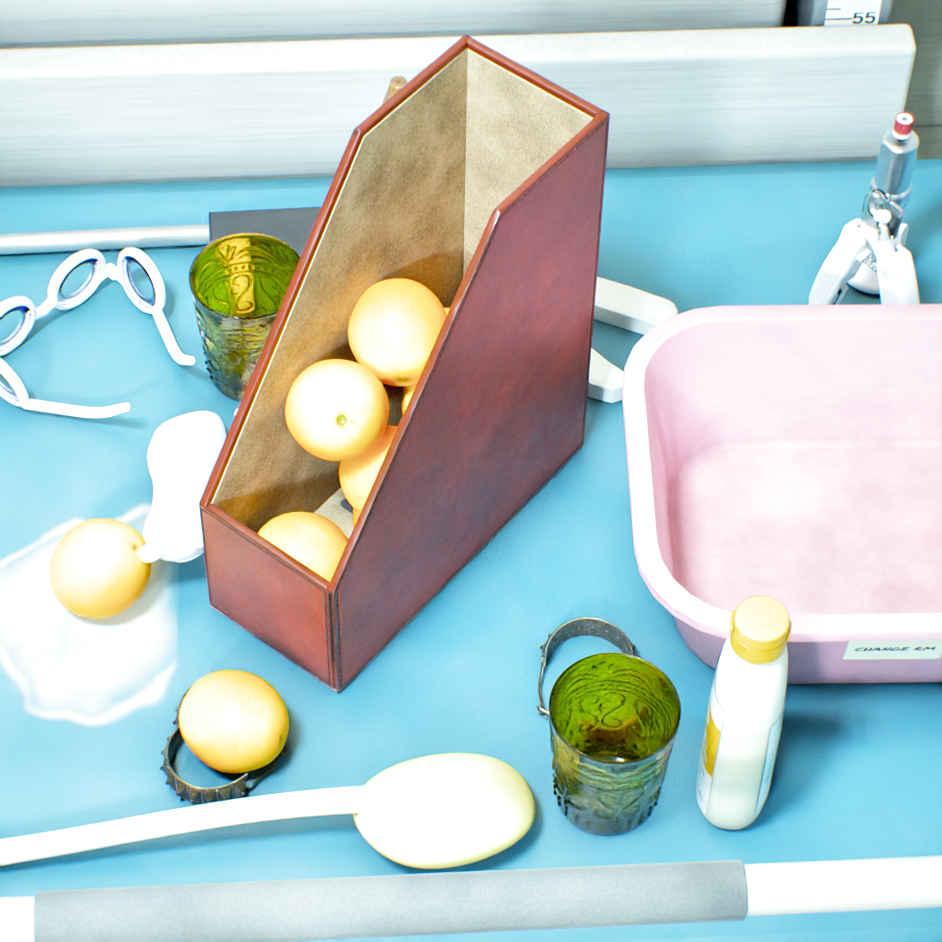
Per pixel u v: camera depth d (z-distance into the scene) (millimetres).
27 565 1739
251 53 1908
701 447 1801
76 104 1917
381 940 1571
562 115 1580
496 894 1383
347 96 1928
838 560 1750
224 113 1934
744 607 1496
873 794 1641
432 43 1919
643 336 1732
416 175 1631
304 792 1593
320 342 1641
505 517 1758
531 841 1616
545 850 1612
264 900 1378
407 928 1383
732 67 1928
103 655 1696
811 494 1784
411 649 1704
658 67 1924
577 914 1385
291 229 1907
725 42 1925
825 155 2007
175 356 1835
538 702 1680
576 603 1729
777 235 1941
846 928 1582
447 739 1661
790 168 1987
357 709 1674
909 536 1764
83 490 1780
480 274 1525
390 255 1658
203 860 1603
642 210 1955
